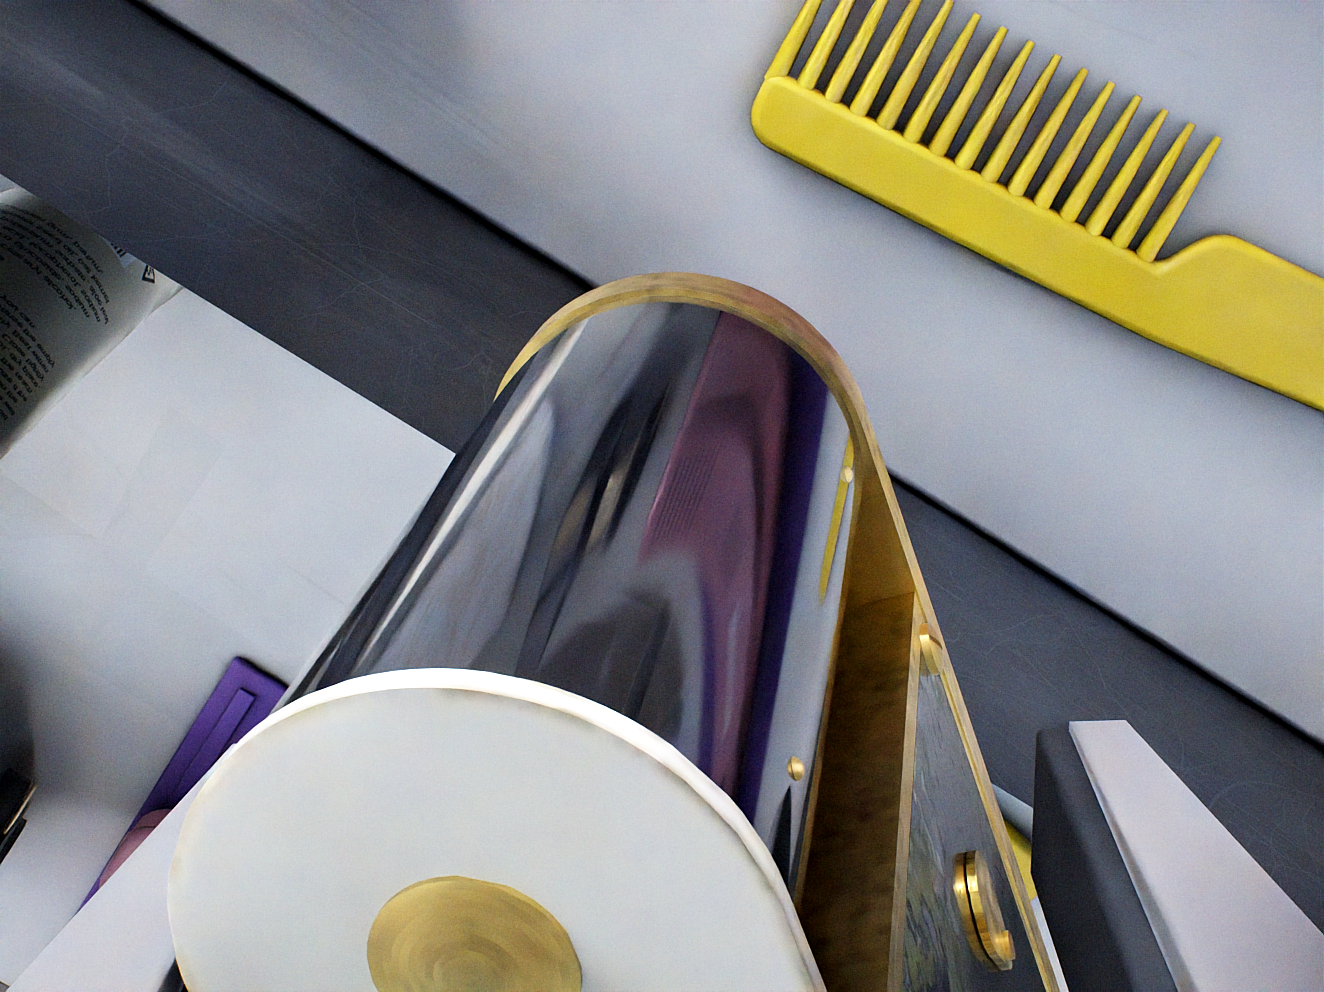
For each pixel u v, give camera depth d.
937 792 0.111
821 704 0.088
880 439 0.451
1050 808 0.100
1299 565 0.447
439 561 0.081
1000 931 0.116
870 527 0.121
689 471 0.092
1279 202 0.413
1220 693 0.461
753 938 0.070
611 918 0.071
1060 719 0.386
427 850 0.072
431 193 0.443
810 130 0.416
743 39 0.417
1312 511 0.441
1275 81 0.402
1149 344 0.431
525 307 0.413
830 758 0.106
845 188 0.427
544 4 0.421
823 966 0.087
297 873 0.073
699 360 0.106
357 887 0.073
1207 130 0.409
